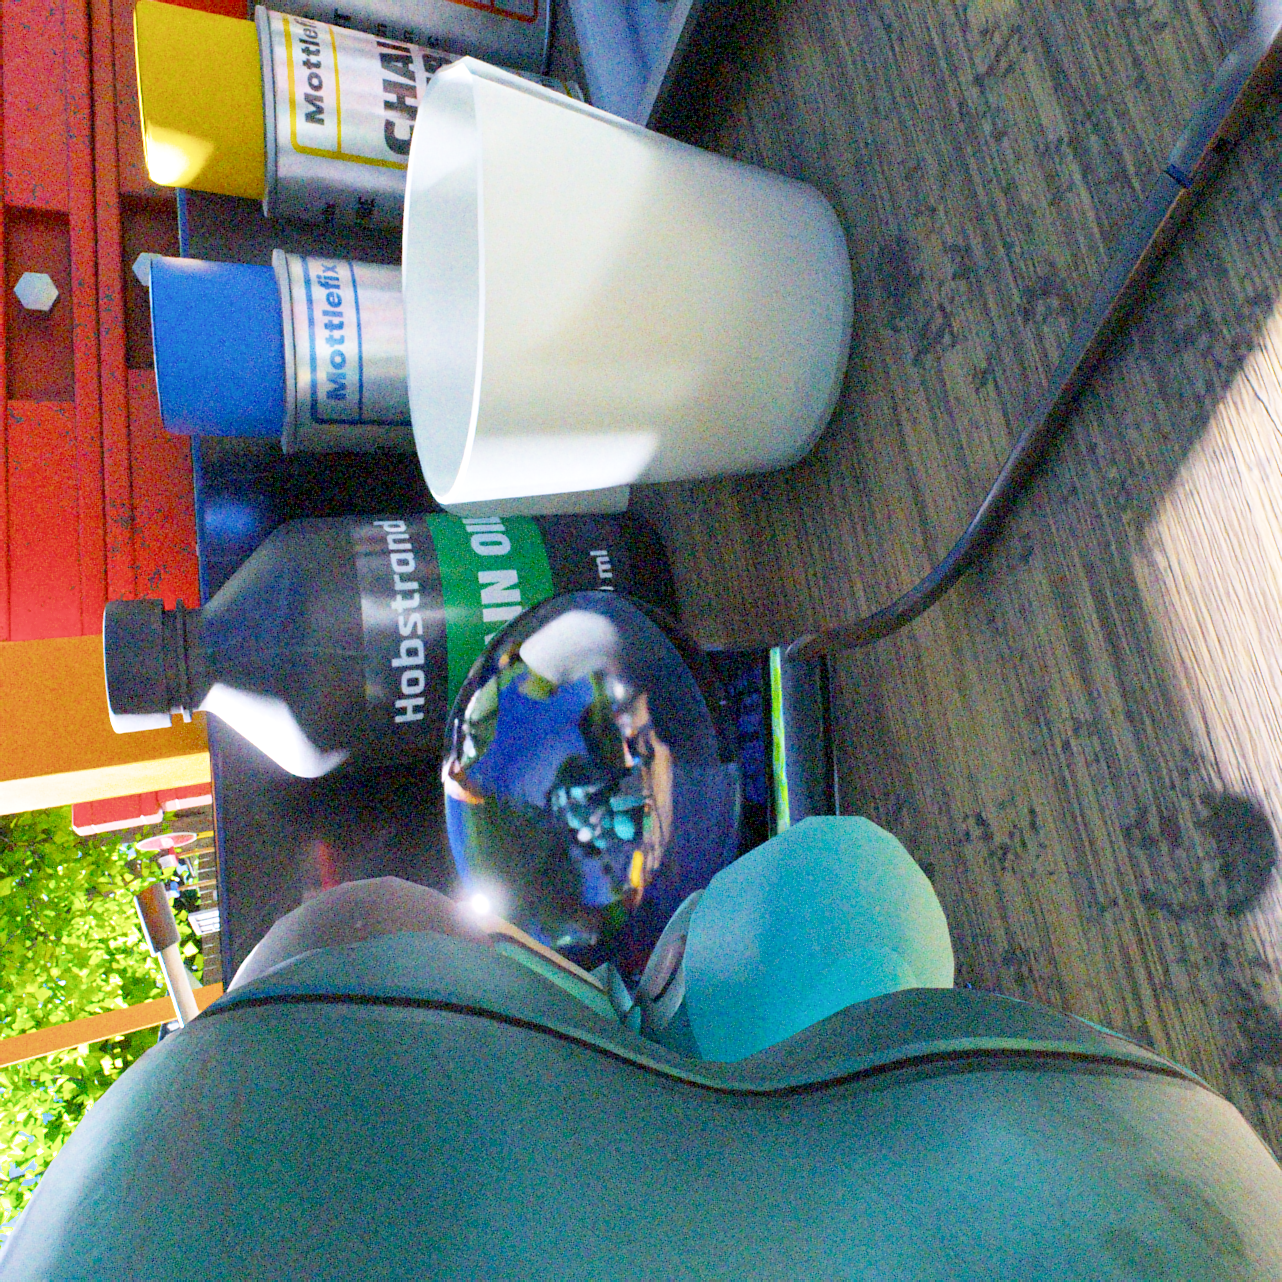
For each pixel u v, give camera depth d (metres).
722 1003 0.077
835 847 0.073
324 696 0.288
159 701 0.284
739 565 0.311
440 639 0.304
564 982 0.072
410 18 0.408
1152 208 0.161
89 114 0.510
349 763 0.310
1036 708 0.200
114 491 0.458
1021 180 0.195
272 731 0.294
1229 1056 0.165
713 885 0.087
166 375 0.308
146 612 0.285
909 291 0.228
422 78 0.363
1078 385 0.182
